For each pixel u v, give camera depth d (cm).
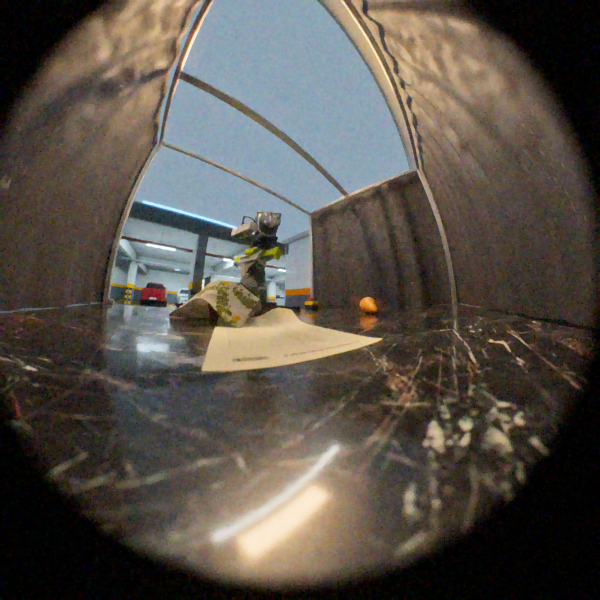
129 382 5.3
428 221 65.8
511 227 10.7
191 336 18.4
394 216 81.2
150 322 22.4
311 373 10.1
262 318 38.9
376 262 87.4
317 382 8.7
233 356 13.0
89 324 11.6
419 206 69.9
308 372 10.3
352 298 97.3
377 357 11.8
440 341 12.1
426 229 66.8
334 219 115.5
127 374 5.9
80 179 14.4
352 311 71.0
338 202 112.3
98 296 32.9
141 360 8.3
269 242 47.8
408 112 65.8
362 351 14.1
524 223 8.1
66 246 14.7
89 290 26.0
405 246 74.8
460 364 6.5
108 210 31.5
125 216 42.5
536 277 6.7
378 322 31.7
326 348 16.1
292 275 518.1
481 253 24.5
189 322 29.0
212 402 5.9
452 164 26.5
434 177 47.9
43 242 8.9
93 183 19.0
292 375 9.9
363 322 33.9
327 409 5.8
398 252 78.0
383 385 7.2
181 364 9.6
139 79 14.1
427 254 65.9
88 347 6.7
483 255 23.7
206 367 9.9
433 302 60.5
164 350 11.5
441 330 16.0
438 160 35.8
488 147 10.4
